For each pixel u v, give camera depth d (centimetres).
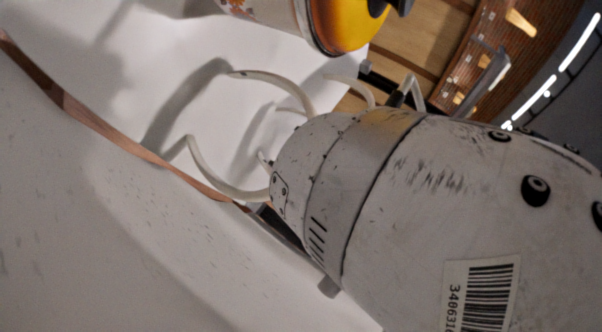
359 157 5.3
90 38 8.3
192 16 14.9
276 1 10.4
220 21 17.9
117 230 7.1
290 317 12.1
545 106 120.6
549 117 112.0
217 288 9.9
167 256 8.9
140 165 17.5
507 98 228.9
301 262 37.4
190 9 14.2
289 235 51.2
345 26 10.5
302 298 16.5
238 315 8.6
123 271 5.5
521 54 151.0
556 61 88.0
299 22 10.4
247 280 13.7
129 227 8.2
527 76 164.6
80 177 7.1
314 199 6.2
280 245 39.5
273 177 10.8
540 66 129.7
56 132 6.8
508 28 142.1
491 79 84.4
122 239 7.0
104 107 12.7
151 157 92.6
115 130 66.8
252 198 19.8
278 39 27.1
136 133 17.3
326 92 54.4
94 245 5.1
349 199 5.1
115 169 11.7
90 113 52.4
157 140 20.3
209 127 26.7
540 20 80.8
